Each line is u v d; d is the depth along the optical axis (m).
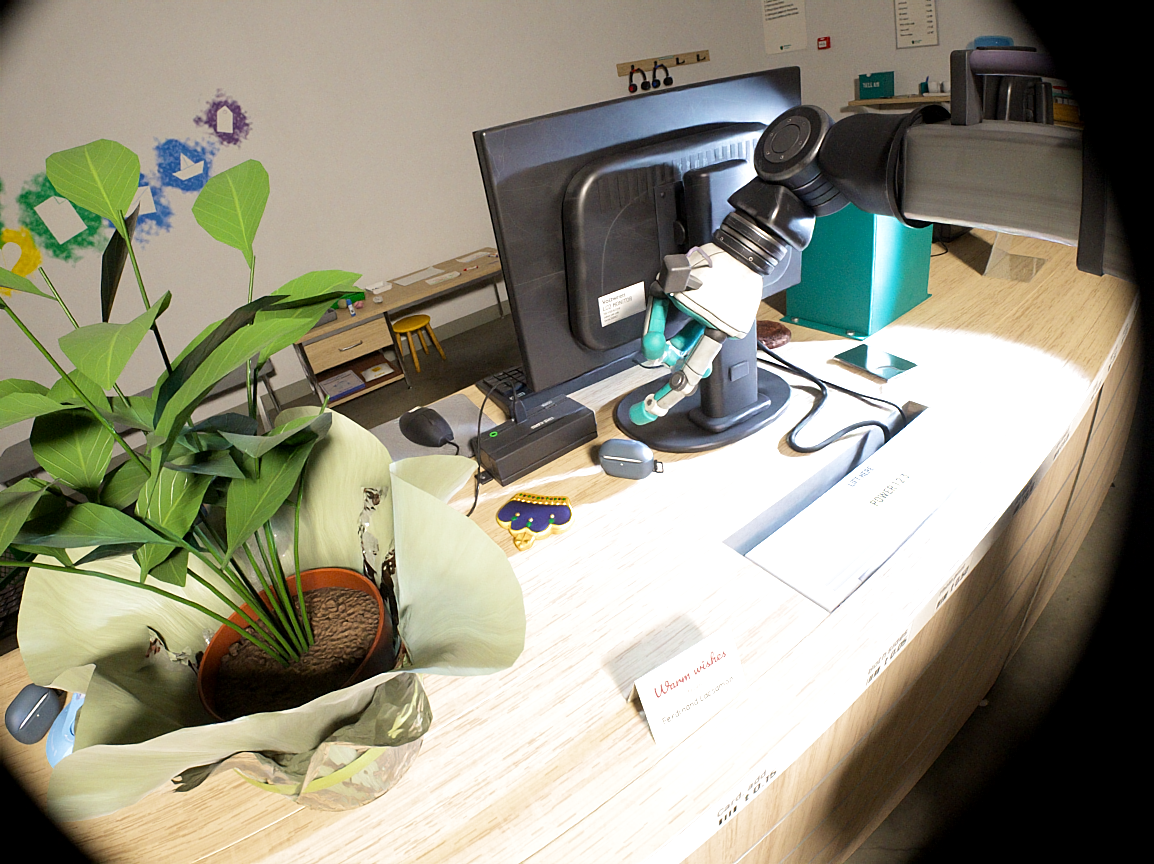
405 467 0.324
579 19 3.743
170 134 2.806
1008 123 0.290
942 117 0.341
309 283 0.320
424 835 0.342
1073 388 0.576
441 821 0.348
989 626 0.707
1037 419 0.551
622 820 0.326
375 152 3.373
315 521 0.427
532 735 0.393
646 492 0.609
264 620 0.327
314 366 3.007
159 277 2.993
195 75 2.774
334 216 3.371
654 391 0.776
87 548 0.379
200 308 3.151
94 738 0.247
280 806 0.374
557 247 0.593
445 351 3.765
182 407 0.226
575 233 0.564
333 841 0.346
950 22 3.133
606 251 0.581
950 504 0.486
